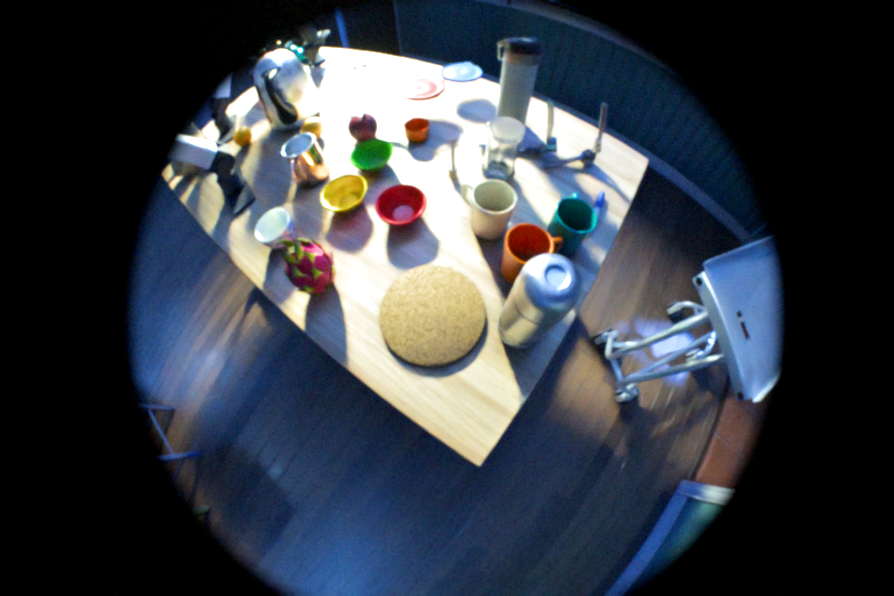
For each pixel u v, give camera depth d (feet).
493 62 5.920
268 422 4.157
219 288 4.893
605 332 4.198
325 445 4.080
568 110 6.036
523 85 1.774
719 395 4.199
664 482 3.794
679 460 3.893
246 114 2.523
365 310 1.754
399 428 4.180
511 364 1.654
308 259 1.476
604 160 2.158
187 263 5.106
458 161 2.115
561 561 3.484
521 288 1.103
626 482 3.848
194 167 2.172
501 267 1.764
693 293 4.827
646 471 3.881
